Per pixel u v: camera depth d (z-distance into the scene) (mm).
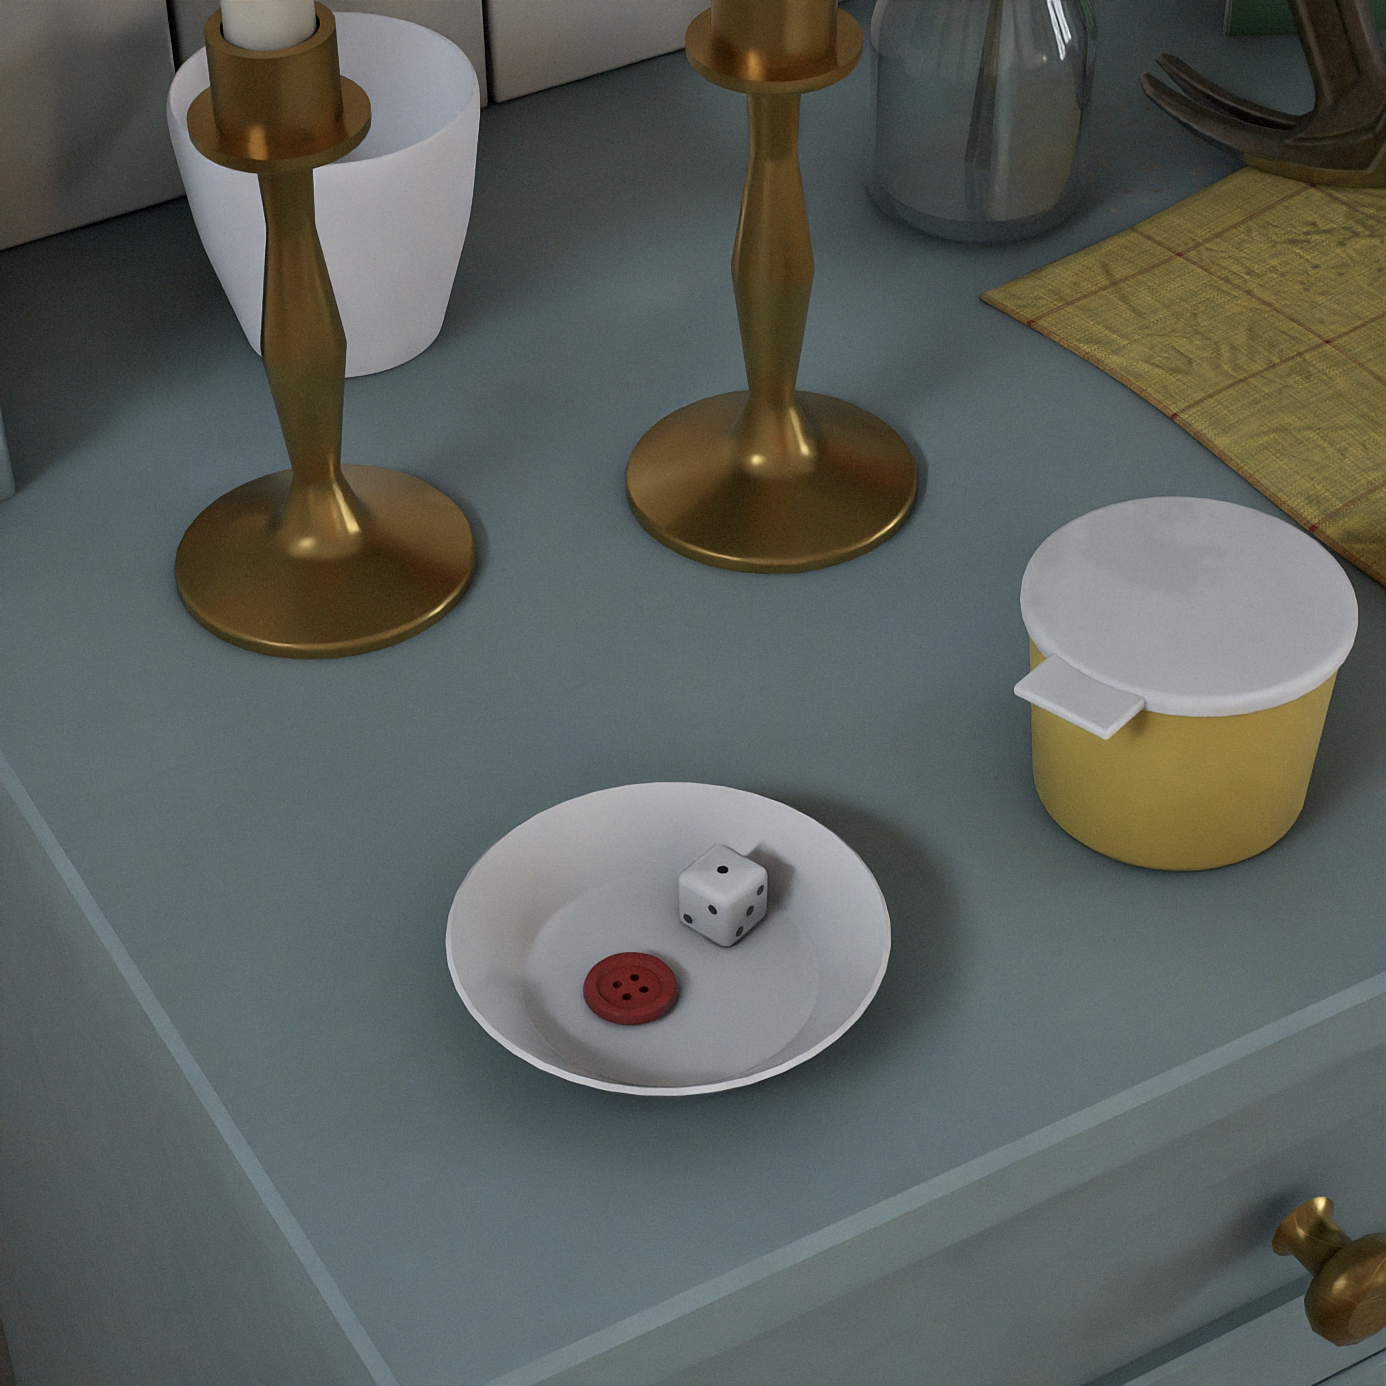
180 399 928
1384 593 854
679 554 871
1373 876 773
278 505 868
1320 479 890
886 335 948
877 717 819
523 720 820
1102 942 758
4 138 965
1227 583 762
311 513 849
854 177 1015
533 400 926
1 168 971
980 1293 763
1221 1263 827
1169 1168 774
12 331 956
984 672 832
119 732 819
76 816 795
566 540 876
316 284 806
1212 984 747
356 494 872
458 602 857
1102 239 986
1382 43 1074
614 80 1062
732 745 812
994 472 897
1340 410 916
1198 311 954
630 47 1063
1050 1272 787
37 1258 1134
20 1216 1137
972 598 855
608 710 823
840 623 848
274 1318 811
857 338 947
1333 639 746
